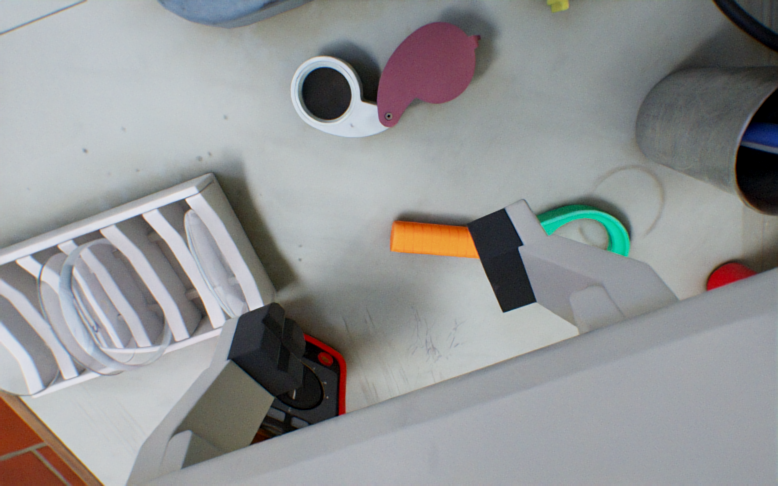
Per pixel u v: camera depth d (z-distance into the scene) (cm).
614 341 5.6
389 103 21.0
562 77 23.8
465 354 31.1
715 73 21.2
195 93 22.5
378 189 25.5
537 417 5.2
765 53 24.2
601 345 5.6
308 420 22.8
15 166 23.2
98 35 21.1
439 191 25.9
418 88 20.7
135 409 30.5
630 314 6.6
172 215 23.1
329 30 21.9
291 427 21.8
